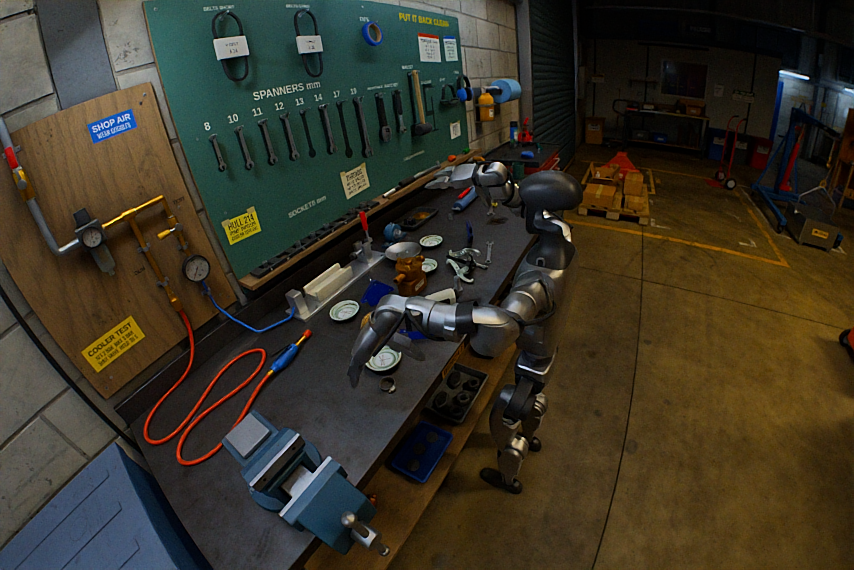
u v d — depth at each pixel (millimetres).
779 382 1368
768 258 2395
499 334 505
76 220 500
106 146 539
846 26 3383
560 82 3954
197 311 854
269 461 449
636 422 1437
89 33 416
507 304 575
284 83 920
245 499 529
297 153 1019
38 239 444
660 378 1623
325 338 925
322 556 949
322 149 1133
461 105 1918
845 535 591
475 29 1888
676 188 4079
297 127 1015
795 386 1307
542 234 704
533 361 907
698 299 2107
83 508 441
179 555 443
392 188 1540
